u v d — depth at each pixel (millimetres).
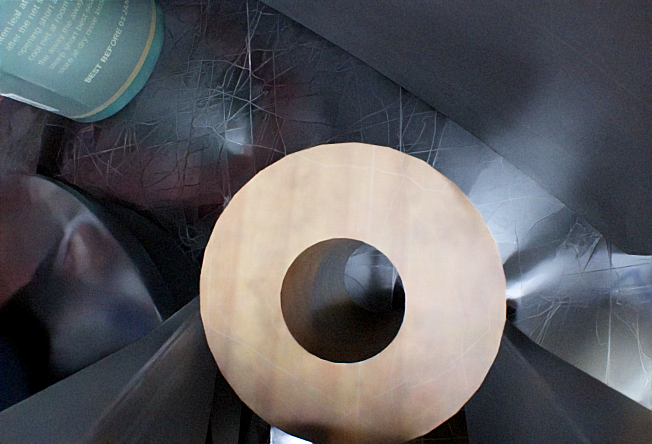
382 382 74
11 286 120
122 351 67
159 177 160
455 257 72
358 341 94
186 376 77
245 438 142
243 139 151
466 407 87
